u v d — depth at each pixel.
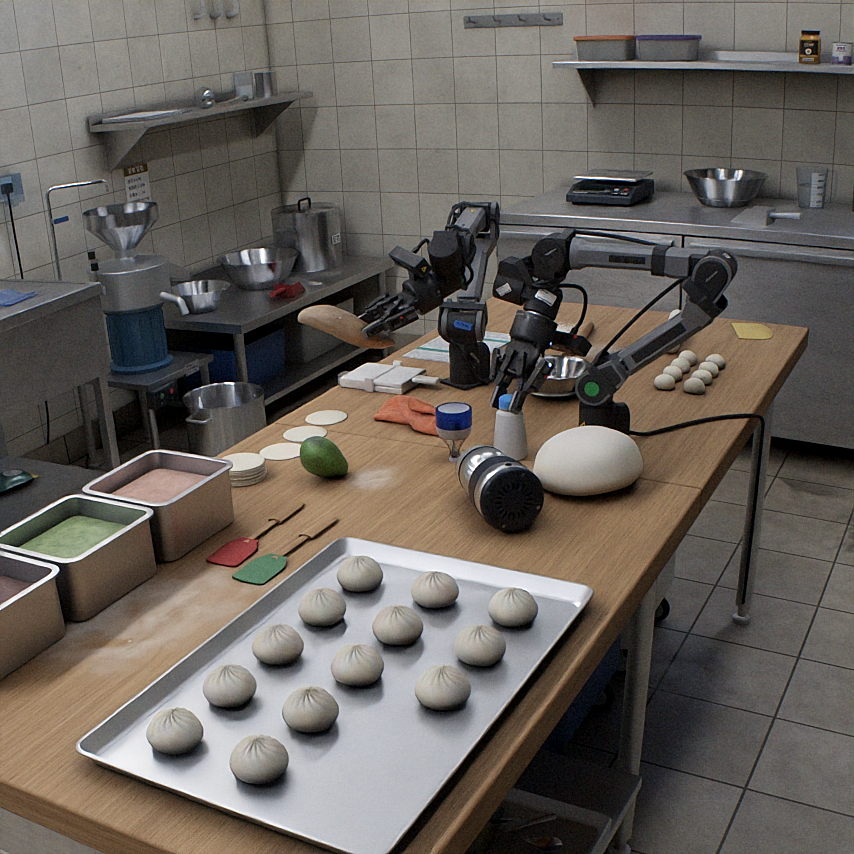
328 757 1.218
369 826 1.110
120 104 4.235
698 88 3.976
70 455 4.437
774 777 2.339
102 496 1.684
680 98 4.033
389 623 1.396
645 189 4.029
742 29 3.776
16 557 1.517
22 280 3.629
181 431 4.655
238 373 4.323
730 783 2.341
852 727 2.459
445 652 1.386
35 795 1.210
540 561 1.580
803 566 3.158
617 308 2.771
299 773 1.198
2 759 1.272
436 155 4.731
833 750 2.395
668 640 2.877
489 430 2.059
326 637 1.445
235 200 4.982
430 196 4.841
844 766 2.340
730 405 2.083
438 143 4.698
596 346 2.485
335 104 4.881
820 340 3.527
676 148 4.136
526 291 1.844
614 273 3.843
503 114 4.472
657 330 1.767
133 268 3.923
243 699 1.309
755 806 2.264
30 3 3.733
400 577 1.572
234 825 1.134
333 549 1.634
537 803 1.952
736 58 3.822
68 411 4.390
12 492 3.744
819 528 3.364
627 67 3.852
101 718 1.330
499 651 1.336
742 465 3.849
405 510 1.775
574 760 2.118
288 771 1.203
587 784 2.050
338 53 4.750
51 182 4.035
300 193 5.206
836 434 3.637
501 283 1.856
